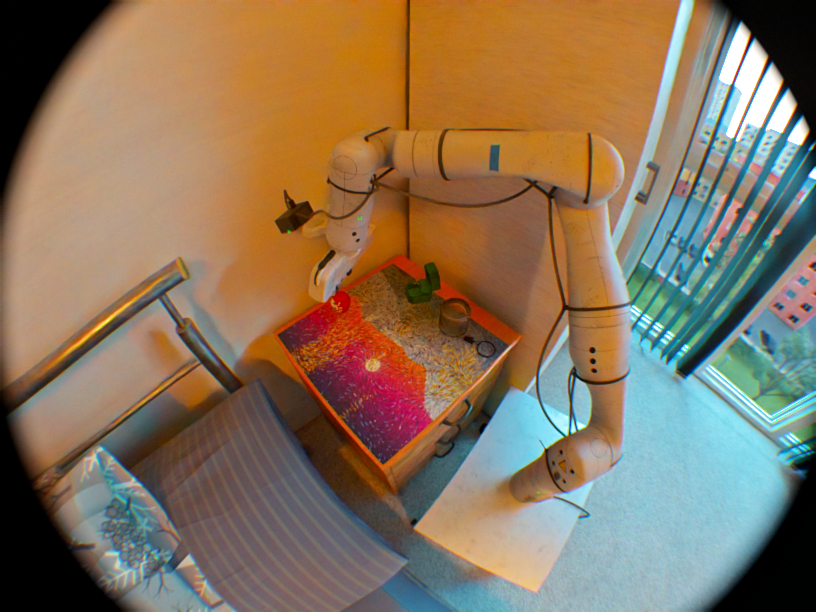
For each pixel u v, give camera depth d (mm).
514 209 554
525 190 402
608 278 316
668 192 922
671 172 842
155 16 169
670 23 161
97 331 255
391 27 445
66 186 199
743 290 706
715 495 646
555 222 499
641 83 245
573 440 362
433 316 708
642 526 662
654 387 1098
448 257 787
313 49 384
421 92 541
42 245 197
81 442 335
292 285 689
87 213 245
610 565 587
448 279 836
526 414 713
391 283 785
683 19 202
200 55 257
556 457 382
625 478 823
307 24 339
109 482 209
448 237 745
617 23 210
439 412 541
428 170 355
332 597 262
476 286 764
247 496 331
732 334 856
